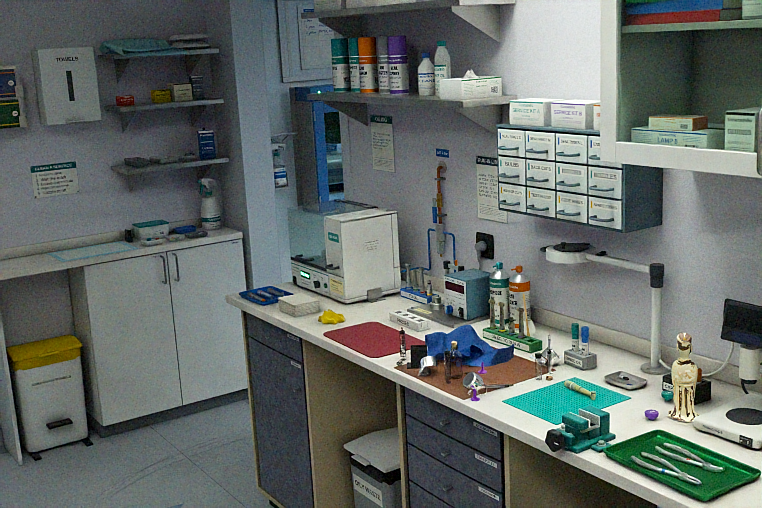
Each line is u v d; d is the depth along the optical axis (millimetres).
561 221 2728
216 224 4900
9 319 4530
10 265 4330
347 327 3137
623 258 2757
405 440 2861
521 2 2928
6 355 4268
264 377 3605
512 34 2985
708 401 2390
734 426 2161
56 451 4515
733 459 2034
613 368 2651
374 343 2961
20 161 4444
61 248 4597
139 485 4121
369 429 3492
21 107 4409
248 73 4682
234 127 4771
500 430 2348
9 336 4543
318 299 3503
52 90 4352
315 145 5088
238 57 4640
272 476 3699
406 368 2733
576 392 2486
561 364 2704
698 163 2093
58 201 4570
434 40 3317
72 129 4553
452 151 3338
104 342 4506
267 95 4757
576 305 2951
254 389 3710
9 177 4428
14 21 4333
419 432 2770
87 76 4429
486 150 3184
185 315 4714
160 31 4714
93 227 4683
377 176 3762
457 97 2960
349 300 3402
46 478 4236
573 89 2809
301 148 5217
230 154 4864
